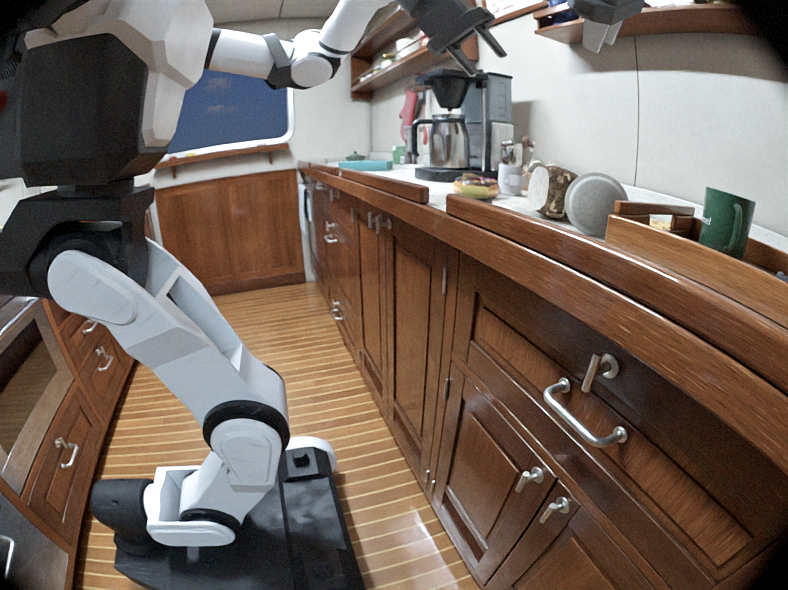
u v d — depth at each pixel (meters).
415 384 0.867
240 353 0.533
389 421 1.160
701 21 0.277
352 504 0.974
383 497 1.000
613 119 0.643
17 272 0.302
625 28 0.451
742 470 0.148
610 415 0.304
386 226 0.871
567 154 0.825
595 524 0.311
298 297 2.402
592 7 0.203
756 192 0.360
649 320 0.213
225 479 0.564
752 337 0.131
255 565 0.617
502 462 0.519
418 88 1.506
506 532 0.509
